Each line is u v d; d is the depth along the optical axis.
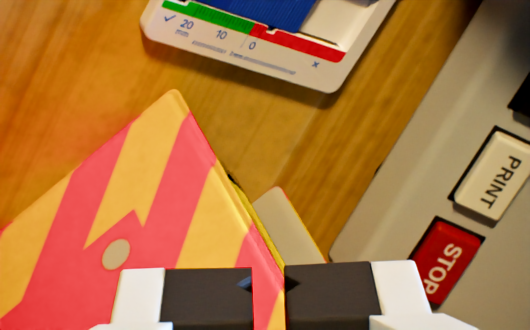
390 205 0.376
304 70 0.359
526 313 0.391
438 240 0.374
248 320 0.137
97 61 0.340
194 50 0.342
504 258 0.382
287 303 0.141
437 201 0.373
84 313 0.325
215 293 0.144
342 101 0.378
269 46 0.350
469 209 0.374
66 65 0.337
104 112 0.350
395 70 0.378
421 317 0.136
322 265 0.150
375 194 0.382
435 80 0.369
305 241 0.371
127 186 0.340
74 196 0.349
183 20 0.335
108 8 0.331
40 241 0.348
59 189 0.354
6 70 0.331
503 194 0.367
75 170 0.355
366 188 0.403
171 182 0.332
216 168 0.328
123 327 0.136
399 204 0.374
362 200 0.386
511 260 0.382
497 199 0.368
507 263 0.382
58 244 0.343
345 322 0.138
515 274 0.384
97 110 0.349
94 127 0.352
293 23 0.348
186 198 0.326
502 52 0.351
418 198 0.372
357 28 0.359
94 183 0.348
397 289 0.143
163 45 0.344
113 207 0.339
